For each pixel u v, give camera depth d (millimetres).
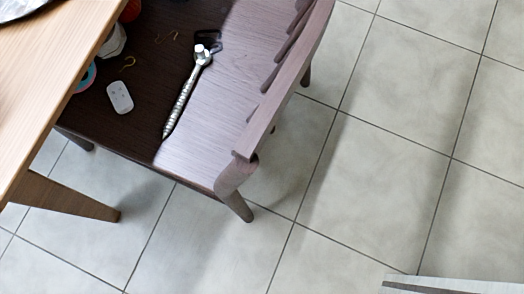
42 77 738
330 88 1493
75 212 1045
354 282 1295
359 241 1332
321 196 1377
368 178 1392
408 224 1345
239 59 1053
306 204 1369
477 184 1381
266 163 1413
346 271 1305
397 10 1586
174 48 1066
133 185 1397
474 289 745
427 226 1343
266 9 1096
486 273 1297
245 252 1326
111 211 1281
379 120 1454
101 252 1333
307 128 1449
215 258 1322
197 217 1362
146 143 990
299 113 1466
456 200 1366
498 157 1408
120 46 1031
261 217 1359
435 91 1483
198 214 1365
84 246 1339
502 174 1390
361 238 1334
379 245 1327
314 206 1367
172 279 1305
